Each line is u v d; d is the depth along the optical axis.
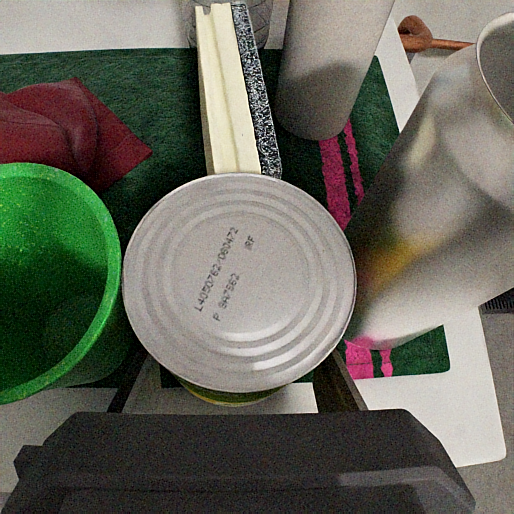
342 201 0.266
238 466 0.090
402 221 0.125
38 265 0.188
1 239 0.163
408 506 0.081
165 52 0.308
